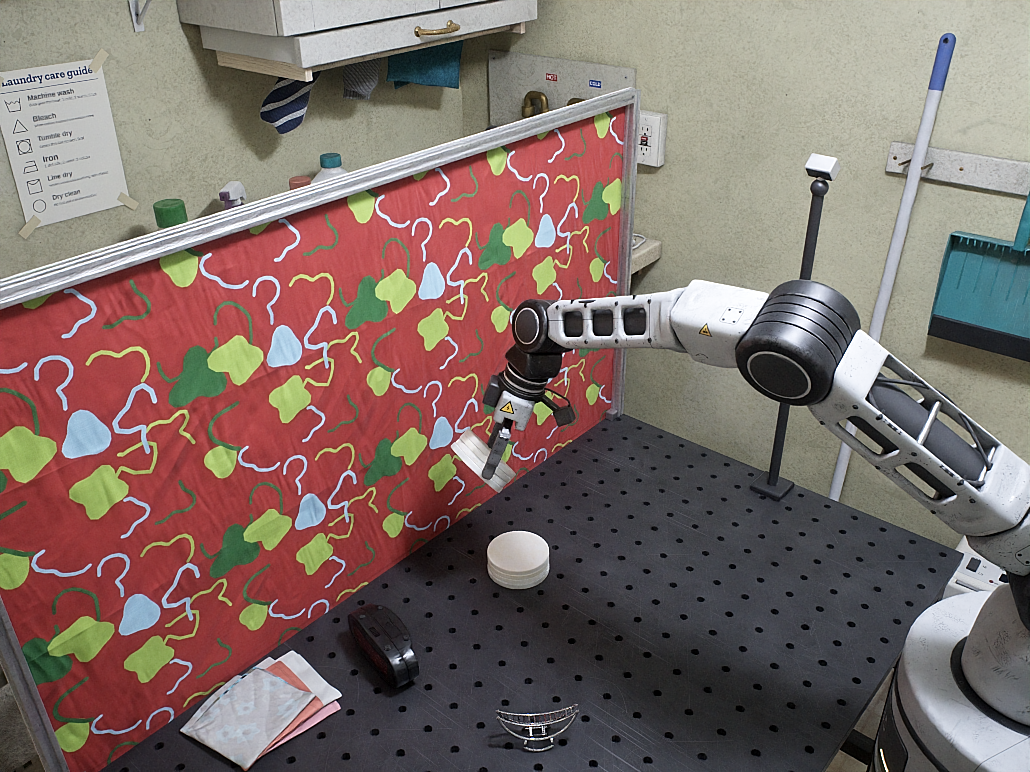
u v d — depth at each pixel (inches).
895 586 57.65
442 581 58.62
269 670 51.77
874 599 56.67
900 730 44.92
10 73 61.75
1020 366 71.82
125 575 44.09
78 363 38.77
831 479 87.07
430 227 52.40
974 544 38.98
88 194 68.54
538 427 68.02
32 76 62.90
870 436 39.01
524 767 46.56
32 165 64.71
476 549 61.29
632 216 67.10
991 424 75.14
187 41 71.09
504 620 55.55
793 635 54.16
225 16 66.32
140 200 72.10
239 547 49.13
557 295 64.36
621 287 69.97
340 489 53.72
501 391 50.88
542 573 58.25
